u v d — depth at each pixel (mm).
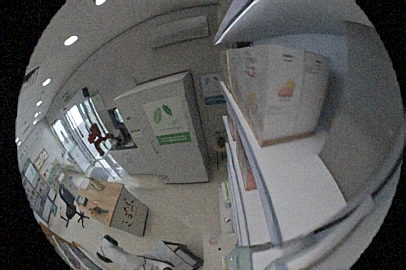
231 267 393
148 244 1198
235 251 488
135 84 1609
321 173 147
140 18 904
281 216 117
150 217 1640
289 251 187
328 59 117
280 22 158
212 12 1079
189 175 1986
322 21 72
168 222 1578
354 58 51
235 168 522
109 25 657
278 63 137
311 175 152
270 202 137
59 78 765
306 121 198
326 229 154
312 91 159
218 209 1728
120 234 1239
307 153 192
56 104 1396
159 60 1461
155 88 1107
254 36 391
